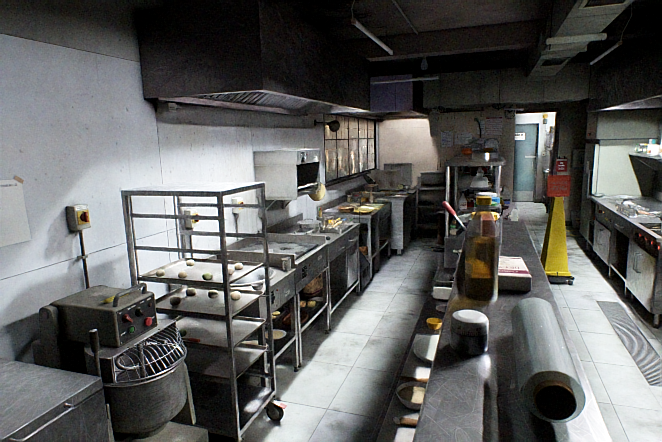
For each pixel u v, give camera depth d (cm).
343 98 398.8
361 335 415.5
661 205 565.8
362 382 335.2
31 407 156.5
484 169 679.4
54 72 227.4
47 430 154.1
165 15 270.2
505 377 68.6
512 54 637.9
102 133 256.8
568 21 294.3
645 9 416.3
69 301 208.2
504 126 808.4
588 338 395.5
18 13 209.3
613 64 510.0
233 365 241.0
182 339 237.5
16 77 209.4
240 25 255.5
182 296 280.0
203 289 291.4
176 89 276.9
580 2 252.1
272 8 265.9
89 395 170.4
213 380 249.8
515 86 624.3
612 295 497.5
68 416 161.8
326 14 406.2
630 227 475.5
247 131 409.9
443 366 72.4
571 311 456.4
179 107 296.6
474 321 75.0
